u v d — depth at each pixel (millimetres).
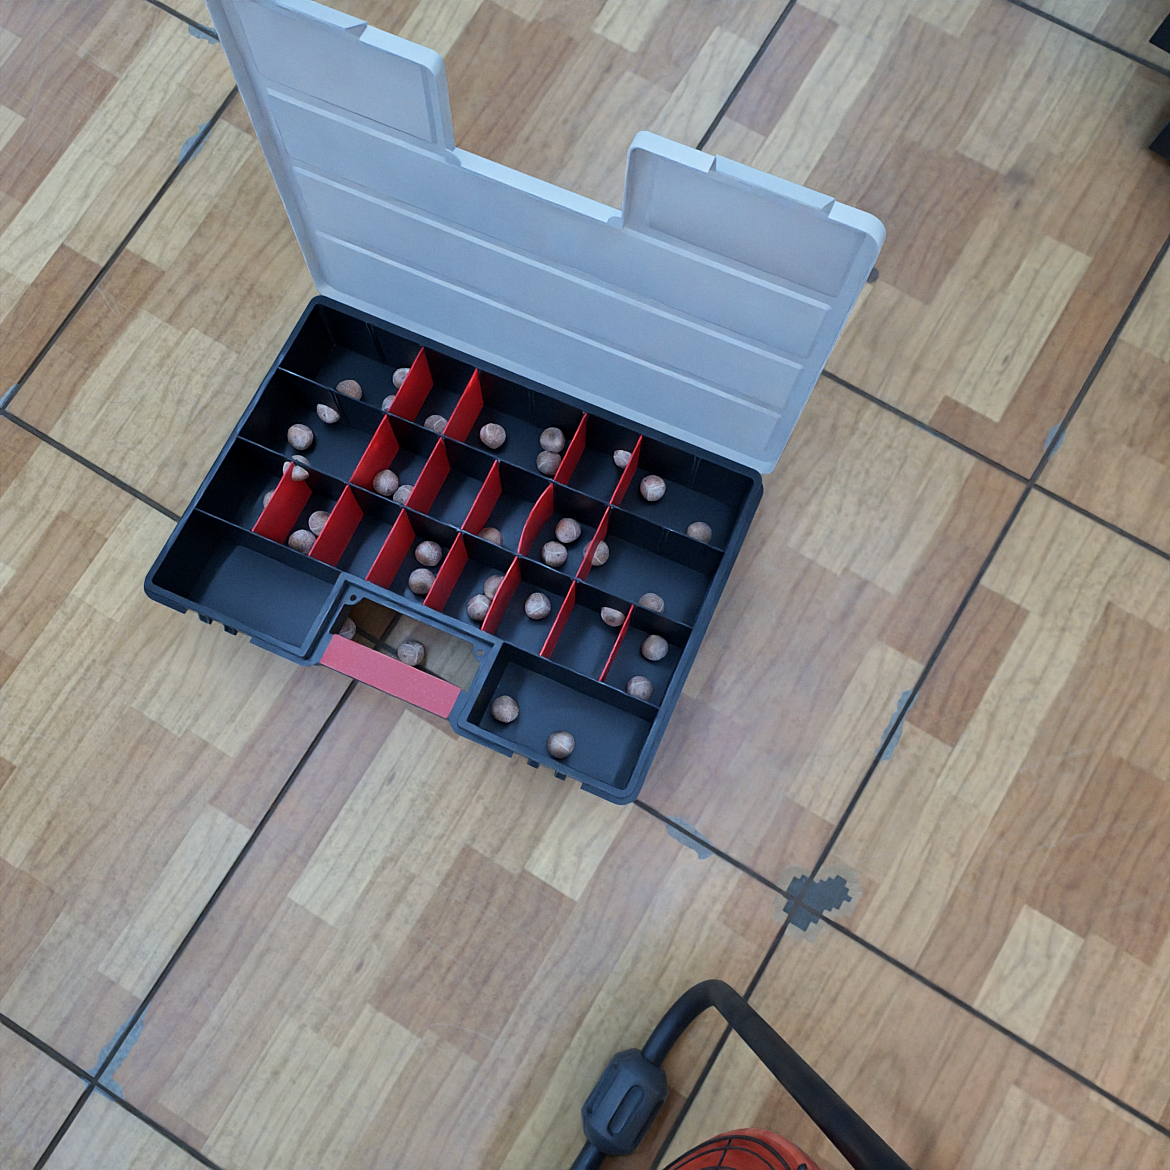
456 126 1003
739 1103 834
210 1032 855
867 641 899
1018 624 898
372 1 1031
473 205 717
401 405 893
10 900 880
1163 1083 828
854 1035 840
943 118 990
